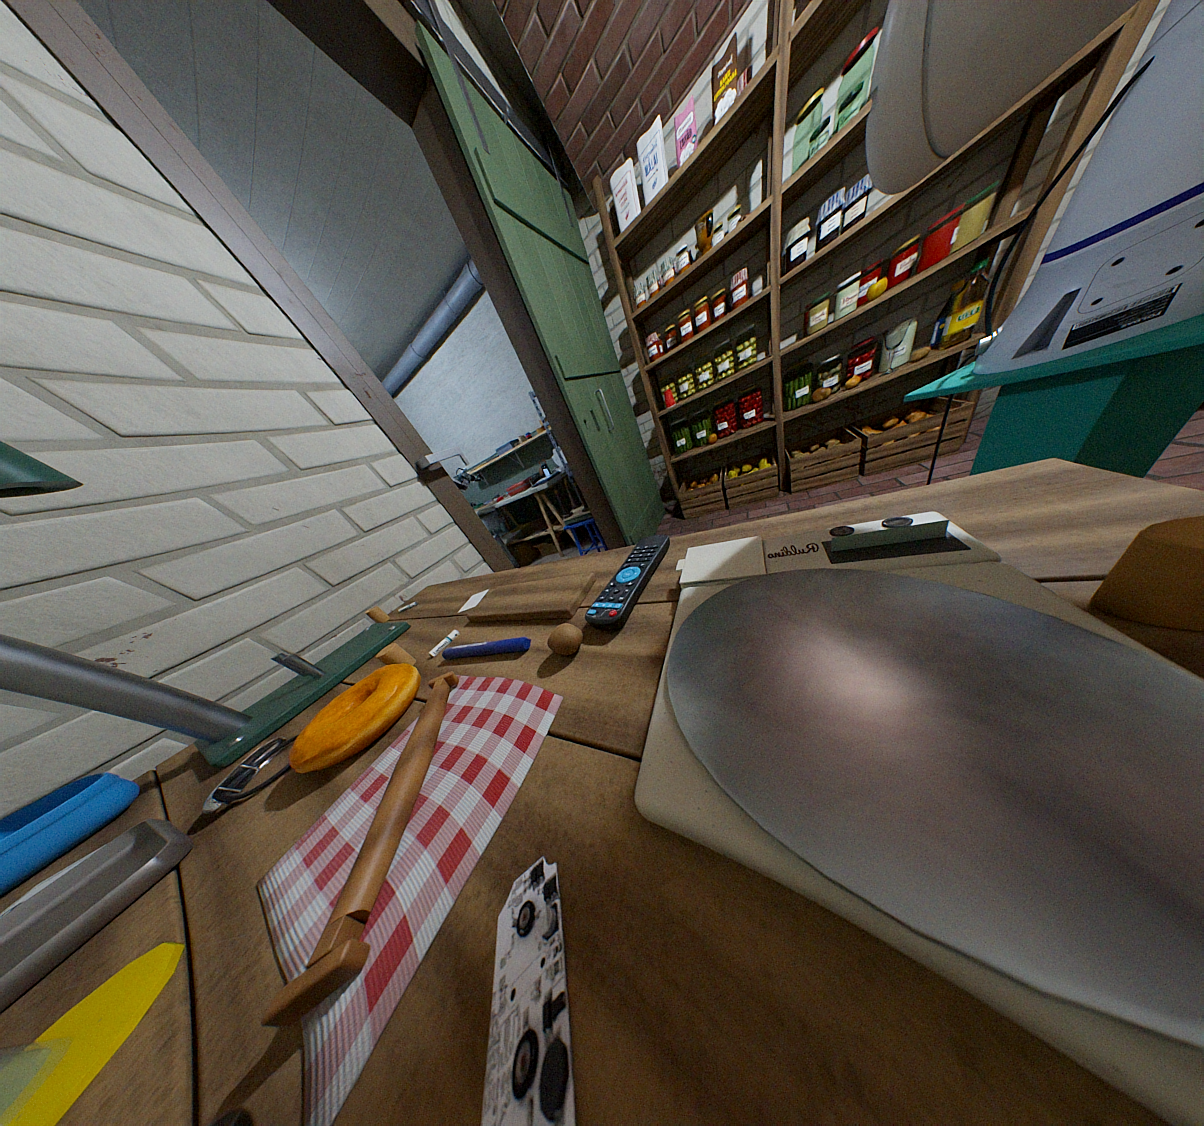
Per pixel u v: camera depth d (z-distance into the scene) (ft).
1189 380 1.472
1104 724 0.304
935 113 0.571
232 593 1.685
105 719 1.434
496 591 1.429
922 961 0.267
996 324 4.514
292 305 2.073
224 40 3.632
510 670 0.886
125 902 0.775
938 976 0.282
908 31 0.547
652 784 0.406
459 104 3.497
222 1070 0.459
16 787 1.337
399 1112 0.354
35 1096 0.541
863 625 0.452
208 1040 0.492
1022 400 1.642
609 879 0.397
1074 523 0.568
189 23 3.526
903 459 5.328
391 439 2.406
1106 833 0.262
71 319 1.539
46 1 1.740
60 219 1.592
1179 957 0.228
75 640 1.414
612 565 1.215
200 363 1.749
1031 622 0.384
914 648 0.400
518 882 0.434
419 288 7.031
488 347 8.084
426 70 3.385
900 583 0.489
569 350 4.826
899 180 0.641
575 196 5.847
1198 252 1.244
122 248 1.677
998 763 0.299
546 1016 0.335
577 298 5.300
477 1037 0.358
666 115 5.010
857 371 5.384
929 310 5.200
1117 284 1.321
